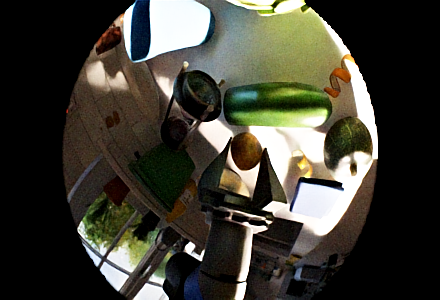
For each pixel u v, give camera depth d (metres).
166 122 0.215
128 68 0.225
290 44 0.075
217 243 0.097
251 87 0.103
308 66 0.078
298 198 0.176
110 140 0.275
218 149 0.245
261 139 0.169
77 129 0.167
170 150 0.292
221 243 0.096
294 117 0.084
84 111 0.183
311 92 0.070
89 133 0.210
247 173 0.239
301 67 0.084
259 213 0.095
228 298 0.061
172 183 0.289
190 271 0.103
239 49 0.107
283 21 0.063
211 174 0.115
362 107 0.053
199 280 0.079
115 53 0.229
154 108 0.280
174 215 0.392
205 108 0.124
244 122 0.120
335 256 1.471
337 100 0.075
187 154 0.339
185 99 0.118
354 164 0.060
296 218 0.235
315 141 0.118
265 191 0.125
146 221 0.430
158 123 0.342
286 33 0.070
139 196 0.354
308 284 3.449
